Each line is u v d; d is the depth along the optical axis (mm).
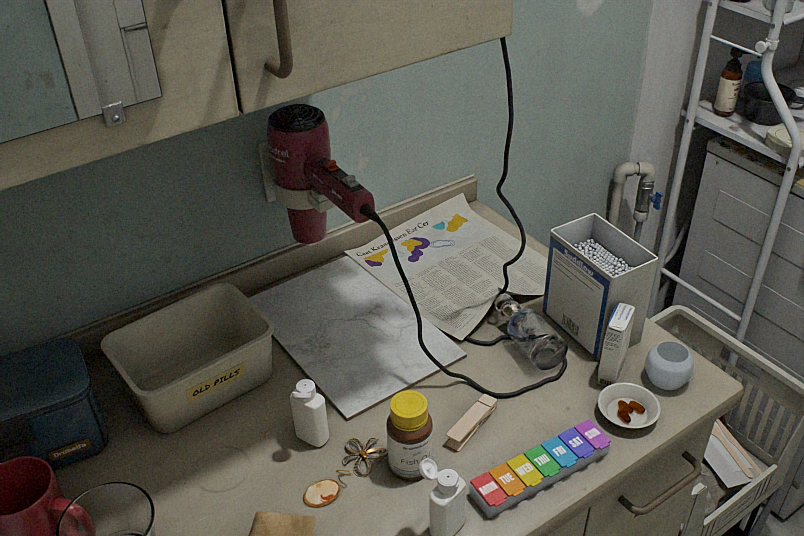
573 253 1081
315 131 1042
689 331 1757
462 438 989
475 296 1234
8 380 947
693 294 1881
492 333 1168
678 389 1072
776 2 1396
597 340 1099
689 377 1044
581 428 988
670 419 1030
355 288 1246
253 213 1201
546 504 931
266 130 1141
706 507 1584
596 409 1047
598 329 1089
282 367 1121
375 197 1328
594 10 1406
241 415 1051
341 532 906
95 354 1142
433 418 1041
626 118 1617
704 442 1143
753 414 1687
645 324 1177
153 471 979
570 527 1011
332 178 1010
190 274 1190
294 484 961
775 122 1614
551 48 1391
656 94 1637
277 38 620
